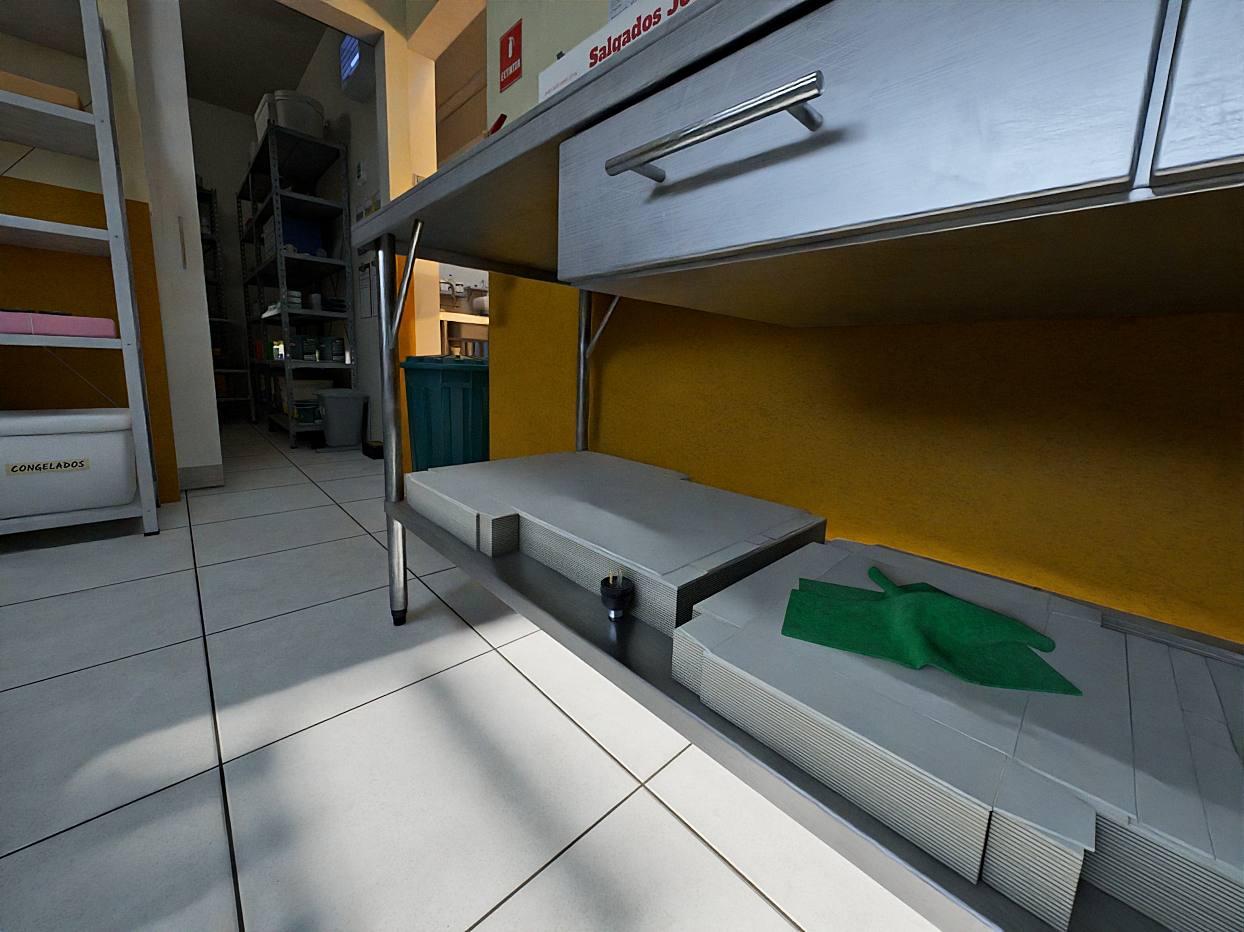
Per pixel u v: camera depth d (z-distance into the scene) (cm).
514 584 67.8
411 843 60.5
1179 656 45.9
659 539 68.7
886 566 64.9
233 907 52.8
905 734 34.6
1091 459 67.7
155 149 185.8
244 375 425.2
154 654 95.8
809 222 29.7
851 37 27.2
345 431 304.5
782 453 102.3
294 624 108.3
